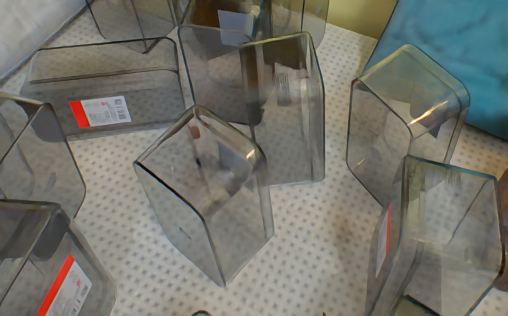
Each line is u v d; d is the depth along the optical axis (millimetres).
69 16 841
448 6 707
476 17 701
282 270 632
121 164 727
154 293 613
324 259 642
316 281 624
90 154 738
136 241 654
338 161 737
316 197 698
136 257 640
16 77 831
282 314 599
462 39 709
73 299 513
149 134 762
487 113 718
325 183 712
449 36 716
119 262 636
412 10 733
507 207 586
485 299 617
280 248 650
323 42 899
